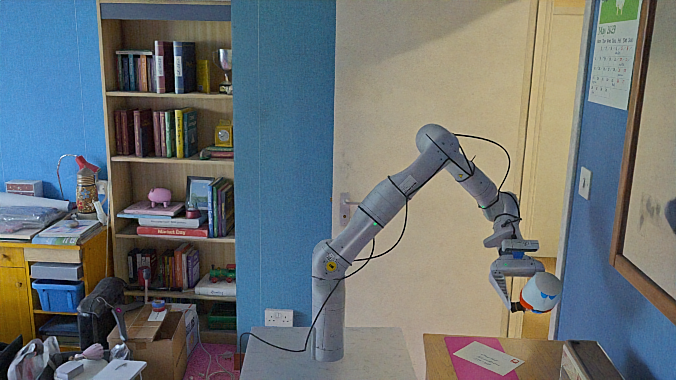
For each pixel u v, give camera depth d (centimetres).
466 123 275.5
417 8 264.9
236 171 303.1
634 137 145.4
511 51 267.5
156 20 339.2
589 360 138.3
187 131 333.4
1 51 352.2
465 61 269.3
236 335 351.5
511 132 275.7
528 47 271.2
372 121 277.0
